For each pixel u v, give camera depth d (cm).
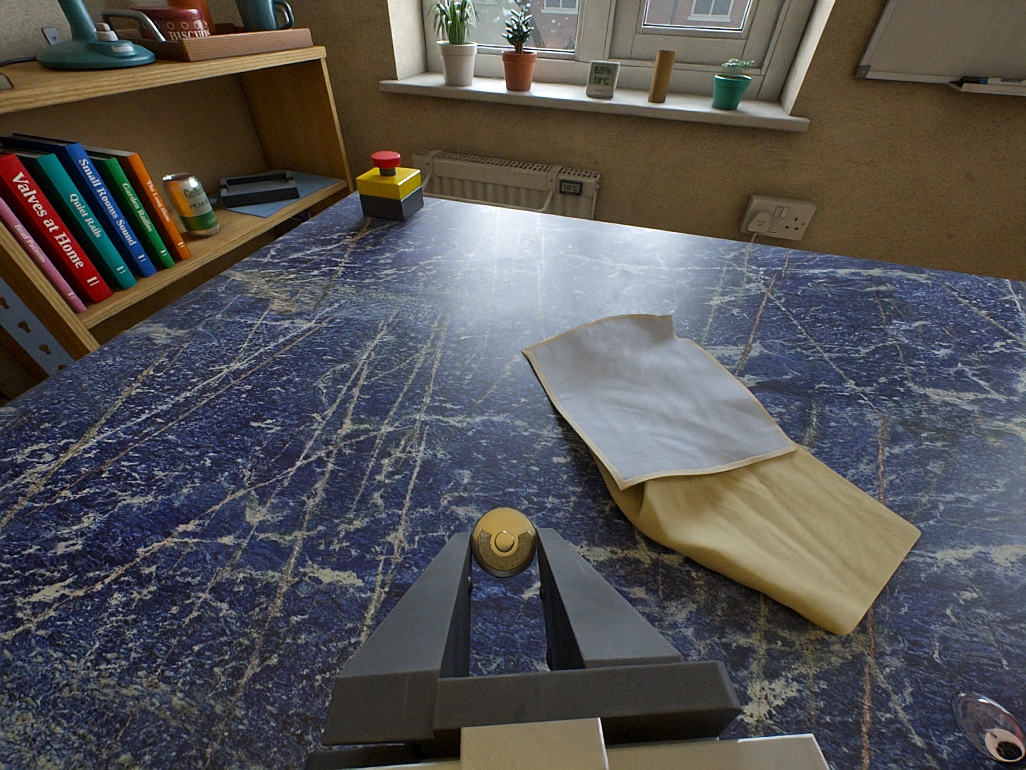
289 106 116.4
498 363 39.8
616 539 27.4
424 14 122.0
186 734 19.8
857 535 27.9
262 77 113.5
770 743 7.1
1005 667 22.7
